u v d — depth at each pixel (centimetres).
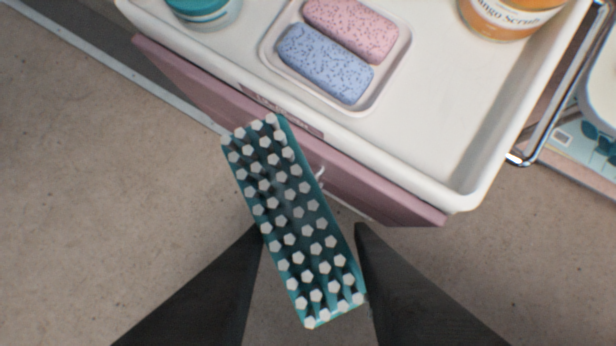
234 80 31.2
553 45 30.0
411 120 32.2
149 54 36.4
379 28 30.5
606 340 87.1
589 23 99.3
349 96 30.0
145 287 91.1
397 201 33.2
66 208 94.5
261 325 89.2
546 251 90.4
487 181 28.2
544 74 29.5
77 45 89.2
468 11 31.6
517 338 87.5
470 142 31.8
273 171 12.3
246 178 11.2
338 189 50.0
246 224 93.0
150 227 93.3
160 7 34.3
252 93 31.7
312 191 12.2
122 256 92.4
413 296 8.0
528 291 89.1
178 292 8.2
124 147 96.7
